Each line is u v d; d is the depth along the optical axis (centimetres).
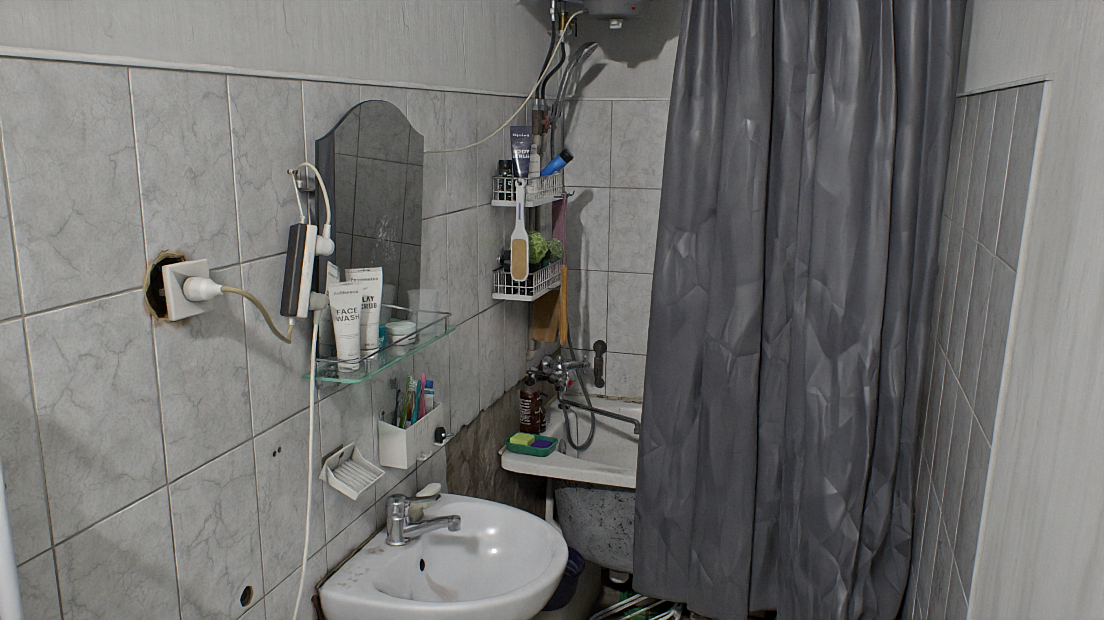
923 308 214.0
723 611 242.4
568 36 304.0
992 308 157.9
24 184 103.3
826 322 217.0
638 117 301.8
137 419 123.6
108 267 116.4
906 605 233.9
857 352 216.6
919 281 214.8
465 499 212.8
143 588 127.2
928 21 202.8
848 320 215.2
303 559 160.8
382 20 183.6
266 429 153.6
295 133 155.0
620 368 323.1
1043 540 115.9
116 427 119.9
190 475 135.1
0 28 99.9
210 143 133.9
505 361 270.4
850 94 206.9
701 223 228.1
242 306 144.3
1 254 101.1
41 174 105.4
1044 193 132.4
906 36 203.4
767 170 224.0
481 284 246.2
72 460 113.1
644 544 252.5
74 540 114.4
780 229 222.5
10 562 83.3
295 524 164.3
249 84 141.8
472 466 252.6
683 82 221.3
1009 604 130.0
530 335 286.1
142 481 125.4
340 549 181.3
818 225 215.1
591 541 275.5
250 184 143.9
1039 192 135.5
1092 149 110.5
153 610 129.5
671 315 234.7
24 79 102.3
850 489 219.4
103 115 113.8
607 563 276.5
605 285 318.0
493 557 205.3
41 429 108.2
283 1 150.4
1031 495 123.9
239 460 146.6
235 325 142.9
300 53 156.3
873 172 210.8
